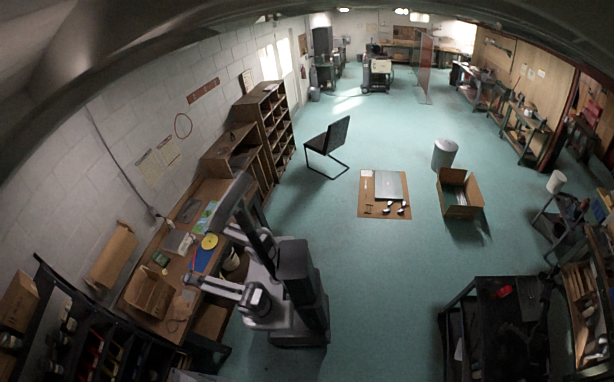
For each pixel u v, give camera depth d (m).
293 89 4.987
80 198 0.955
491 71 4.669
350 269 2.404
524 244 2.297
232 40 2.377
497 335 1.021
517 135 3.651
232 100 2.646
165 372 1.245
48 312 0.555
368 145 4.075
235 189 0.762
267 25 3.131
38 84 0.395
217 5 0.577
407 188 3.210
